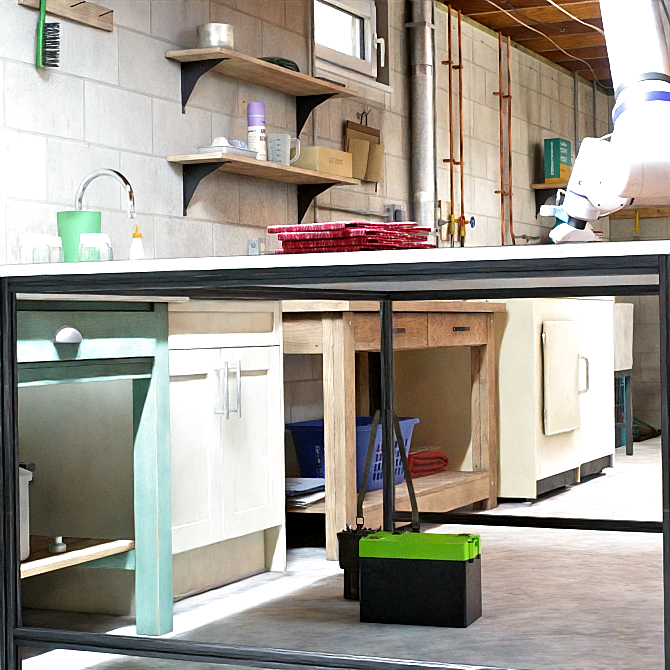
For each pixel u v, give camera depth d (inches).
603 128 413.91
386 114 274.30
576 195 150.06
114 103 192.88
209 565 174.22
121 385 159.18
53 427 162.91
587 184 144.94
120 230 193.67
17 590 110.97
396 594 152.19
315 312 195.08
